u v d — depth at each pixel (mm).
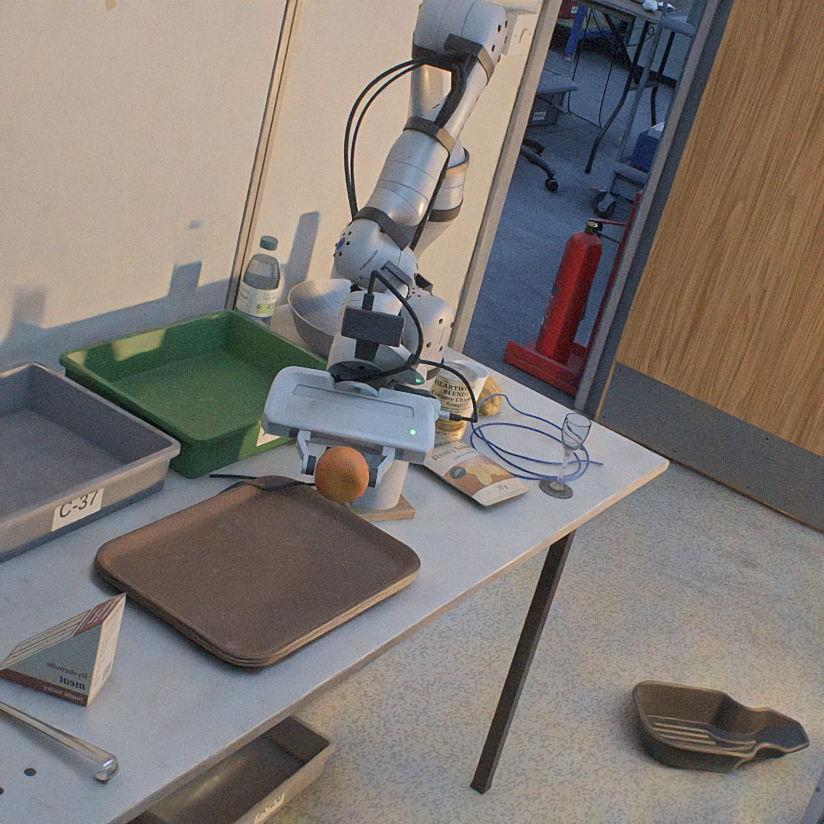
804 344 4241
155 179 2449
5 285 2270
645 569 3923
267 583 2010
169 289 2607
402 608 2064
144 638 1863
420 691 3214
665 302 4422
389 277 1868
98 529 2048
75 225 2340
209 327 2575
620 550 3979
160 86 2363
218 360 2588
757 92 4130
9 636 1802
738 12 4102
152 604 1885
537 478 2496
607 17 7226
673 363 4458
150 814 2599
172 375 2495
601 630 3609
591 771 3122
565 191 6771
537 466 2547
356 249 1847
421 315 2118
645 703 3330
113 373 2416
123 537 1992
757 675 3609
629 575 3874
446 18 1899
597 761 3156
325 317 2807
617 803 3052
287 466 2331
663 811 3067
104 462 2198
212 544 2060
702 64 4242
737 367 4359
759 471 4405
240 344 2606
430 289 2176
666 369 4474
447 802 2924
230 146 2574
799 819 3159
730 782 3210
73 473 2150
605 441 2702
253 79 2547
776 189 4171
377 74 2851
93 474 2161
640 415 4554
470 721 3166
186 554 2023
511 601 3621
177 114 2425
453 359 2855
